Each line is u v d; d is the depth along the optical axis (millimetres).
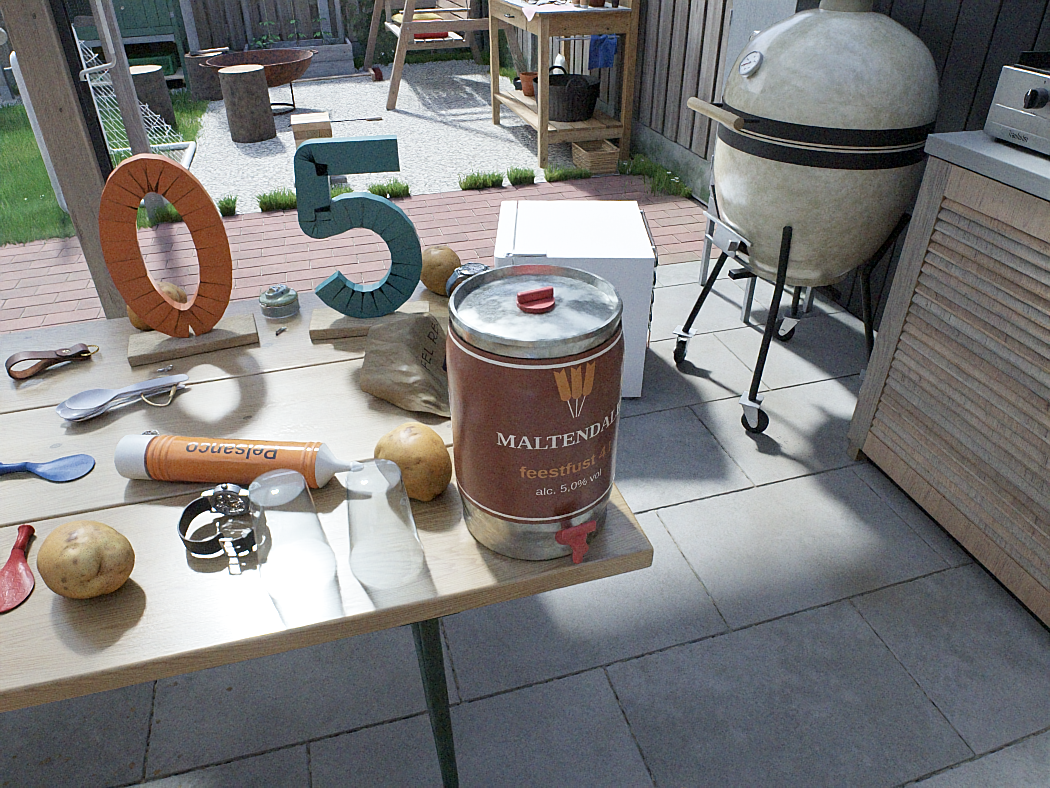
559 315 608
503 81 6559
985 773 1271
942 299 1604
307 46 7099
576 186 4034
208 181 4189
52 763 1299
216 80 5997
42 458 835
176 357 1021
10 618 641
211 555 708
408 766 1304
